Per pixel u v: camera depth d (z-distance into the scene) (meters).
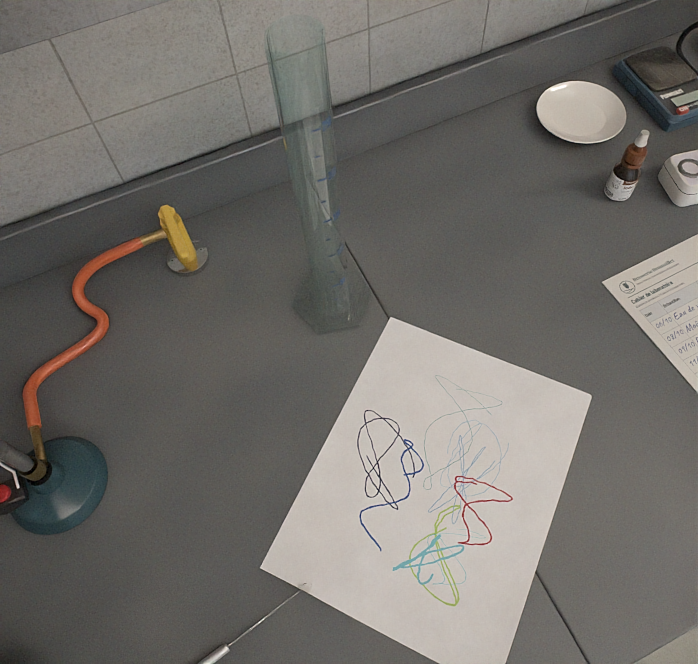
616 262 0.682
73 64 0.555
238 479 0.582
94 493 0.571
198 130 0.670
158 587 0.539
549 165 0.755
